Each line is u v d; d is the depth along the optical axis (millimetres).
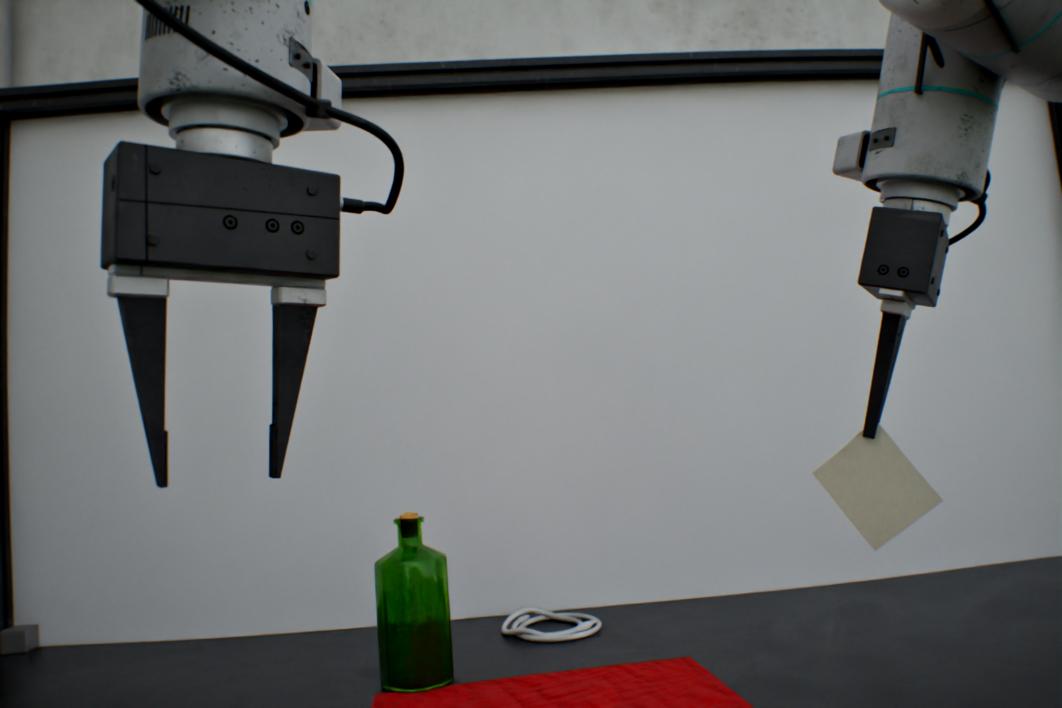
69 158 1227
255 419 1201
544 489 1216
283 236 446
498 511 1208
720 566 1220
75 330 1198
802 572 1227
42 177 1221
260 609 1170
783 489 1240
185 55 403
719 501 1232
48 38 1457
